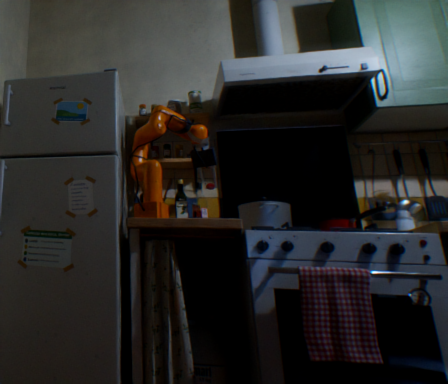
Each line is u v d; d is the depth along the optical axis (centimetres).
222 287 216.7
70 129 198.4
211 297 216.8
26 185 196.0
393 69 195.9
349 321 142.5
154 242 179.3
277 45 231.7
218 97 221.8
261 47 236.2
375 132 218.3
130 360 212.9
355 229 169.7
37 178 195.5
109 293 170.8
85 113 198.6
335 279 147.4
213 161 208.7
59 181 191.9
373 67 185.1
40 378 168.3
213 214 227.8
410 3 202.4
